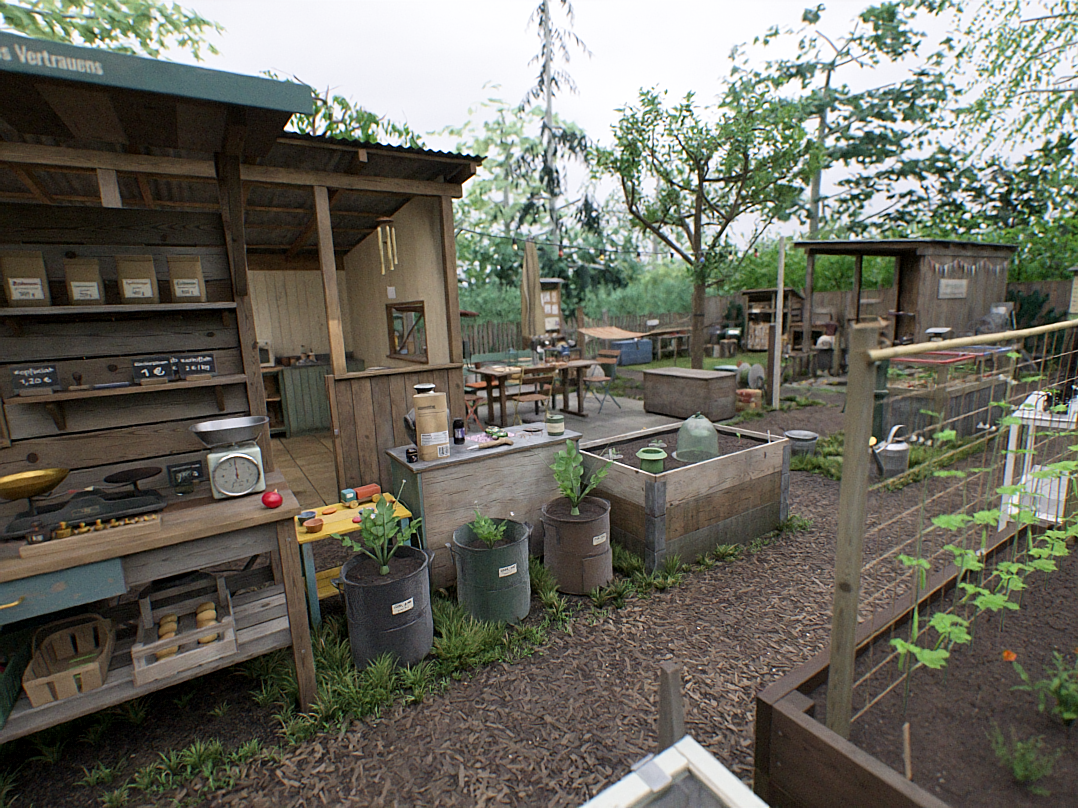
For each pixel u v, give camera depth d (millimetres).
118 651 1916
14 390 1764
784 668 2160
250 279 6675
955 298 9018
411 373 4310
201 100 1428
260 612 2131
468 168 4106
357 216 5458
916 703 1424
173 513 1840
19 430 1861
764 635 2380
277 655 2297
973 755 1256
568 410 7425
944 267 8642
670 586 2814
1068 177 14162
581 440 5935
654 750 1794
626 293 13936
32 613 1512
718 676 2126
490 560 2413
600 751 1796
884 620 1709
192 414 2133
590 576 2728
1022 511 1707
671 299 14816
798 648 2278
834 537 3308
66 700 1686
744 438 3675
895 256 11372
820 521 3548
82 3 10203
